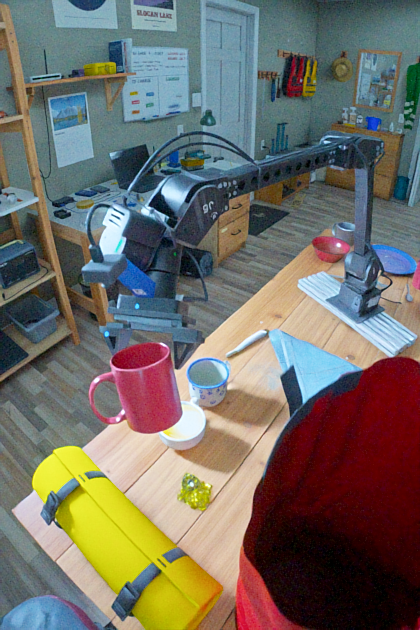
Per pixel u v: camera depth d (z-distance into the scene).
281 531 0.416
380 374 0.282
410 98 3.678
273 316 1.086
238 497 0.634
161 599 0.400
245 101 3.453
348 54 3.934
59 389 1.825
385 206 4.119
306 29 3.768
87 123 2.056
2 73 1.511
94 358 2.022
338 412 0.294
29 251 1.687
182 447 0.686
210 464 0.693
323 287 1.162
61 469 0.558
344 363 0.879
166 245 0.460
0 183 1.756
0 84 1.527
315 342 0.988
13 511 0.587
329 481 0.366
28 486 1.361
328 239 1.419
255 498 0.201
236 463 0.694
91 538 0.472
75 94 1.898
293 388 0.240
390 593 0.365
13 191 1.668
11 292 1.645
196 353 0.958
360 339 0.994
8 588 1.027
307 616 0.451
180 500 0.627
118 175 2.156
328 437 0.314
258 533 0.258
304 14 3.604
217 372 0.830
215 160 2.667
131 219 0.403
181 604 0.394
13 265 1.641
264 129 3.827
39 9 1.515
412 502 0.319
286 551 0.517
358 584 0.438
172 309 0.449
